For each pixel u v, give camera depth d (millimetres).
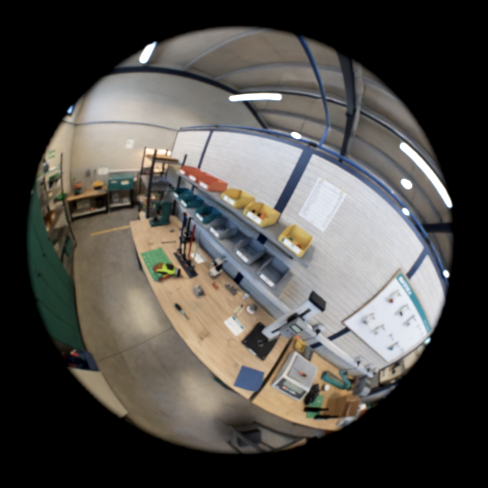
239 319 893
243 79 1834
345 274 653
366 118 1028
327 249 718
